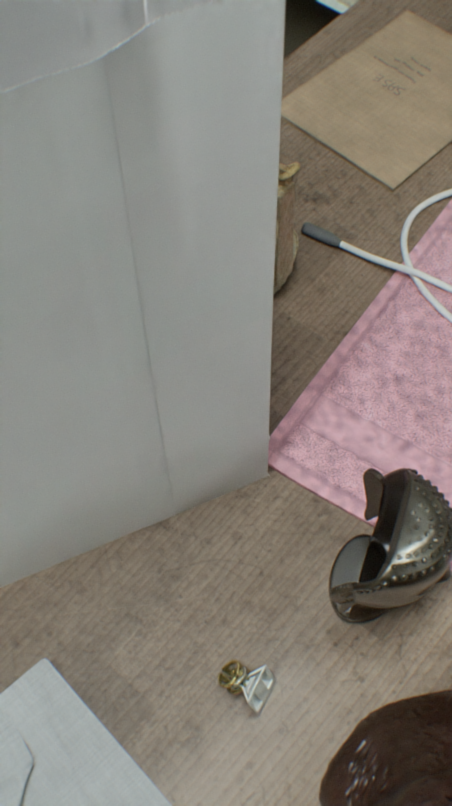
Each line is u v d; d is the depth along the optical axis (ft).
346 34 2.836
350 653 1.841
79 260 1.170
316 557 1.947
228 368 1.592
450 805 1.209
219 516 1.995
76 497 1.717
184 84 1.050
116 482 1.740
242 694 1.799
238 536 1.971
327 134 2.583
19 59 1.427
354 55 2.762
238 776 1.720
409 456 2.056
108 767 1.724
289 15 7.597
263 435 1.864
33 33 1.402
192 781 1.715
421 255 2.355
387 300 2.280
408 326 2.239
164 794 1.703
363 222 2.430
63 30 1.431
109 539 1.952
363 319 2.250
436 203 2.466
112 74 0.960
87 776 1.715
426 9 2.905
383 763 1.506
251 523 1.987
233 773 1.723
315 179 2.510
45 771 1.720
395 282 2.309
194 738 1.756
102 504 1.794
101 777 1.715
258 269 1.398
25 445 1.476
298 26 7.521
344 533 1.975
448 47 2.785
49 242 1.113
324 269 2.347
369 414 2.111
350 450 2.063
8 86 1.457
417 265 2.338
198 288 1.366
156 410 1.586
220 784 1.713
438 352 2.200
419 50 2.777
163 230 1.220
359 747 1.565
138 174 1.106
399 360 2.188
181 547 1.958
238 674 1.758
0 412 1.364
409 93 2.674
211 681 1.812
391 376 2.165
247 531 1.977
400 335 2.226
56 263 1.151
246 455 1.908
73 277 1.191
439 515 1.598
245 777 1.719
